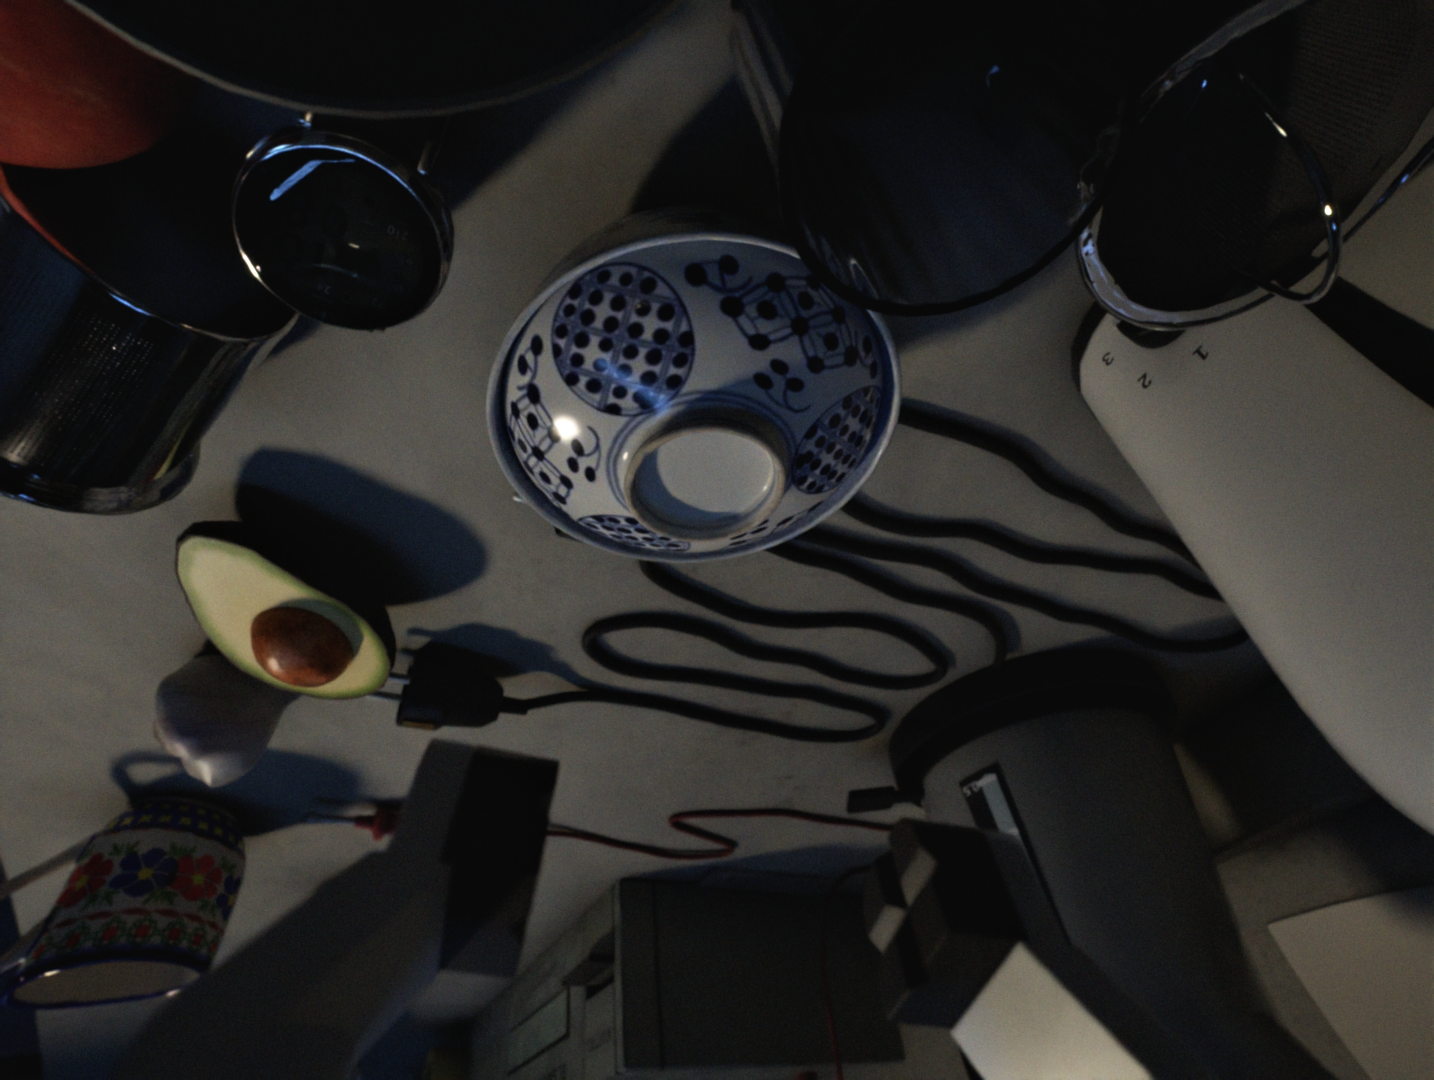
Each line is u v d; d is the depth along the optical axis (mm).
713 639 404
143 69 154
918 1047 745
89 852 452
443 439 300
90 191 186
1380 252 191
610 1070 577
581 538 256
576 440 208
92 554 325
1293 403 201
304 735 445
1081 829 404
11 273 175
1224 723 535
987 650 448
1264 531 203
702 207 205
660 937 632
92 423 198
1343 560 183
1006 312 282
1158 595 424
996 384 306
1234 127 218
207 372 201
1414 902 450
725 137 229
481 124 219
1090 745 427
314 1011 61
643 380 194
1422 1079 445
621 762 505
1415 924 449
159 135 170
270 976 58
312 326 260
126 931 423
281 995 57
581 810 551
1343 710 184
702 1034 596
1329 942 475
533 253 249
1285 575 197
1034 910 86
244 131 213
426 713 378
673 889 663
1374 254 192
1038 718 442
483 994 886
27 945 426
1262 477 205
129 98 154
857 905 735
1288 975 491
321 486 311
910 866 92
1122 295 195
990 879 89
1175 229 223
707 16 205
